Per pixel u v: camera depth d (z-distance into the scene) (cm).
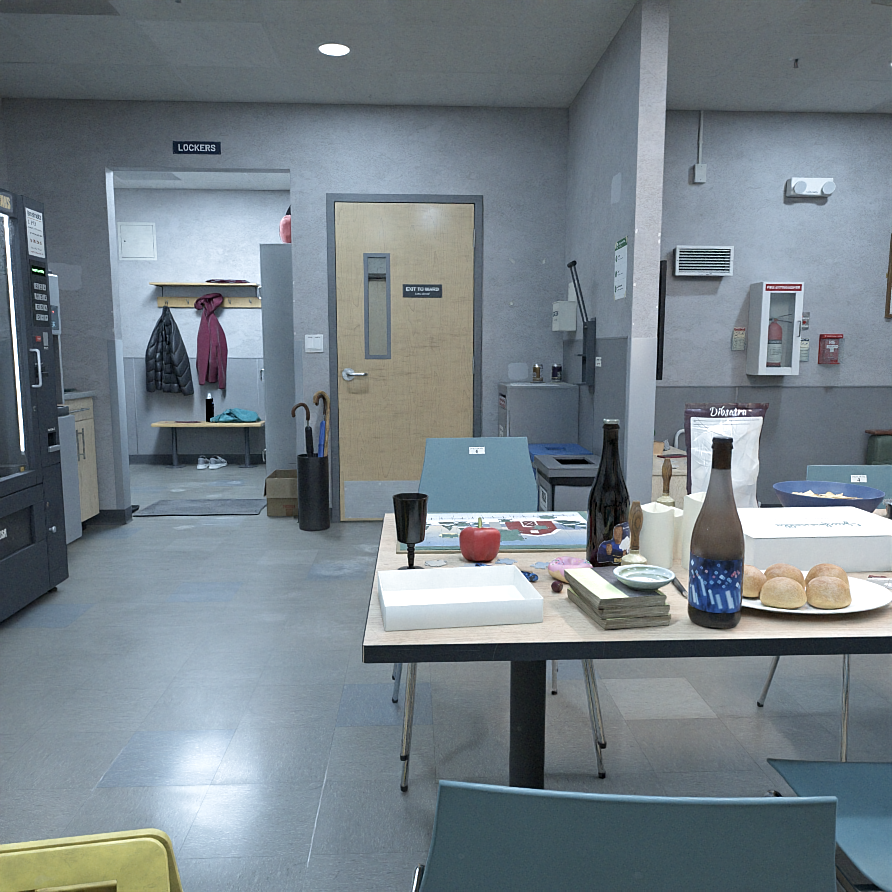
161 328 747.8
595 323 417.7
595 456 398.7
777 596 124.8
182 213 743.7
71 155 478.4
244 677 273.7
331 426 508.0
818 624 120.2
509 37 379.4
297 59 408.8
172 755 221.2
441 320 503.0
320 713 246.8
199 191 741.8
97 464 504.8
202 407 769.6
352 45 389.7
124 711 248.0
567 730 236.1
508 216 496.8
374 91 459.3
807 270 511.3
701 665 284.8
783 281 511.5
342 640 308.5
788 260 509.8
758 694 260.9
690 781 208.4
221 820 190.8
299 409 506.4
